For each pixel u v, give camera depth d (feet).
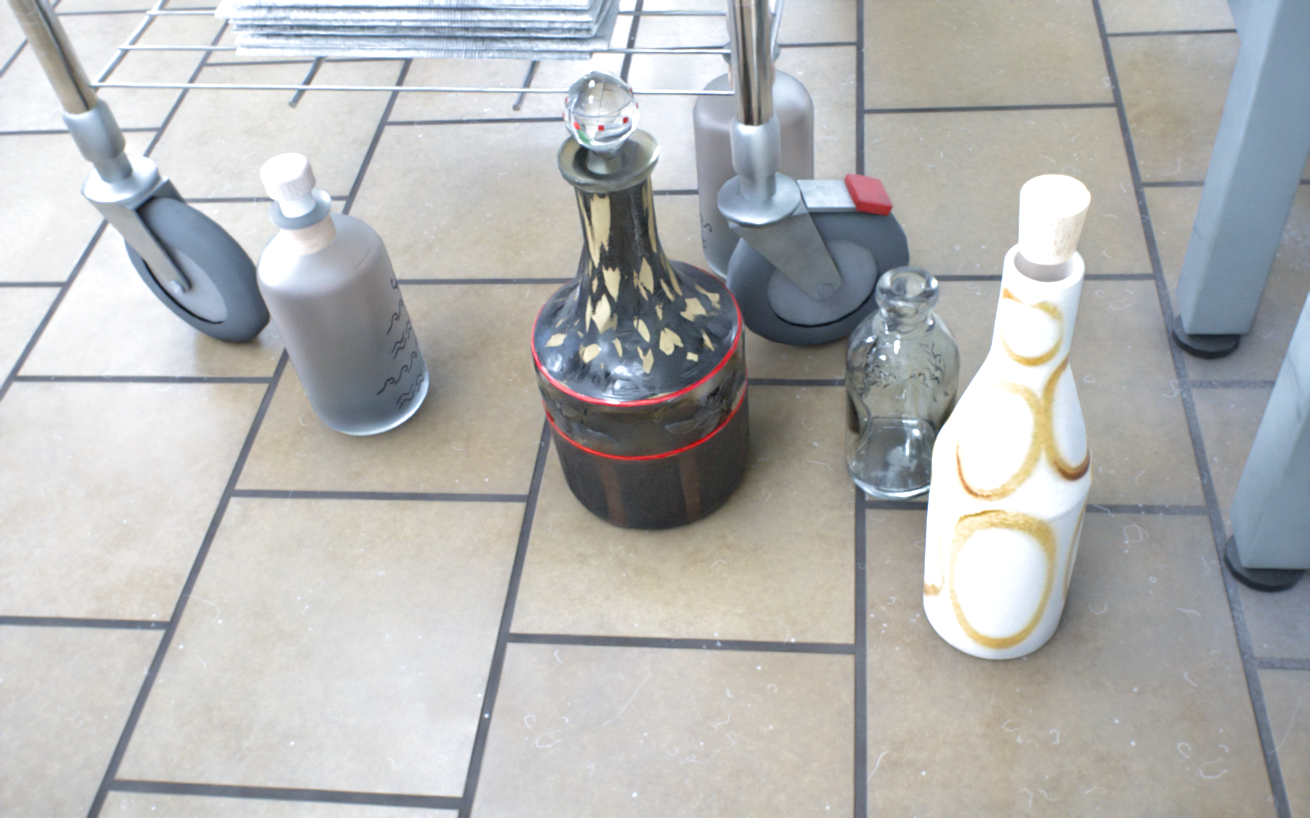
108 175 2.747
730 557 2.471
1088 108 3.317
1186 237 2.950
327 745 2.283
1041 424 1.873
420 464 2.715
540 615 2.425
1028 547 2.017
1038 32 3.575
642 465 2.357
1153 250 2.932
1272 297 2.793
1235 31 3.482
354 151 3.519
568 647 2.370
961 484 1.990
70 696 2.408
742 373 2.377
